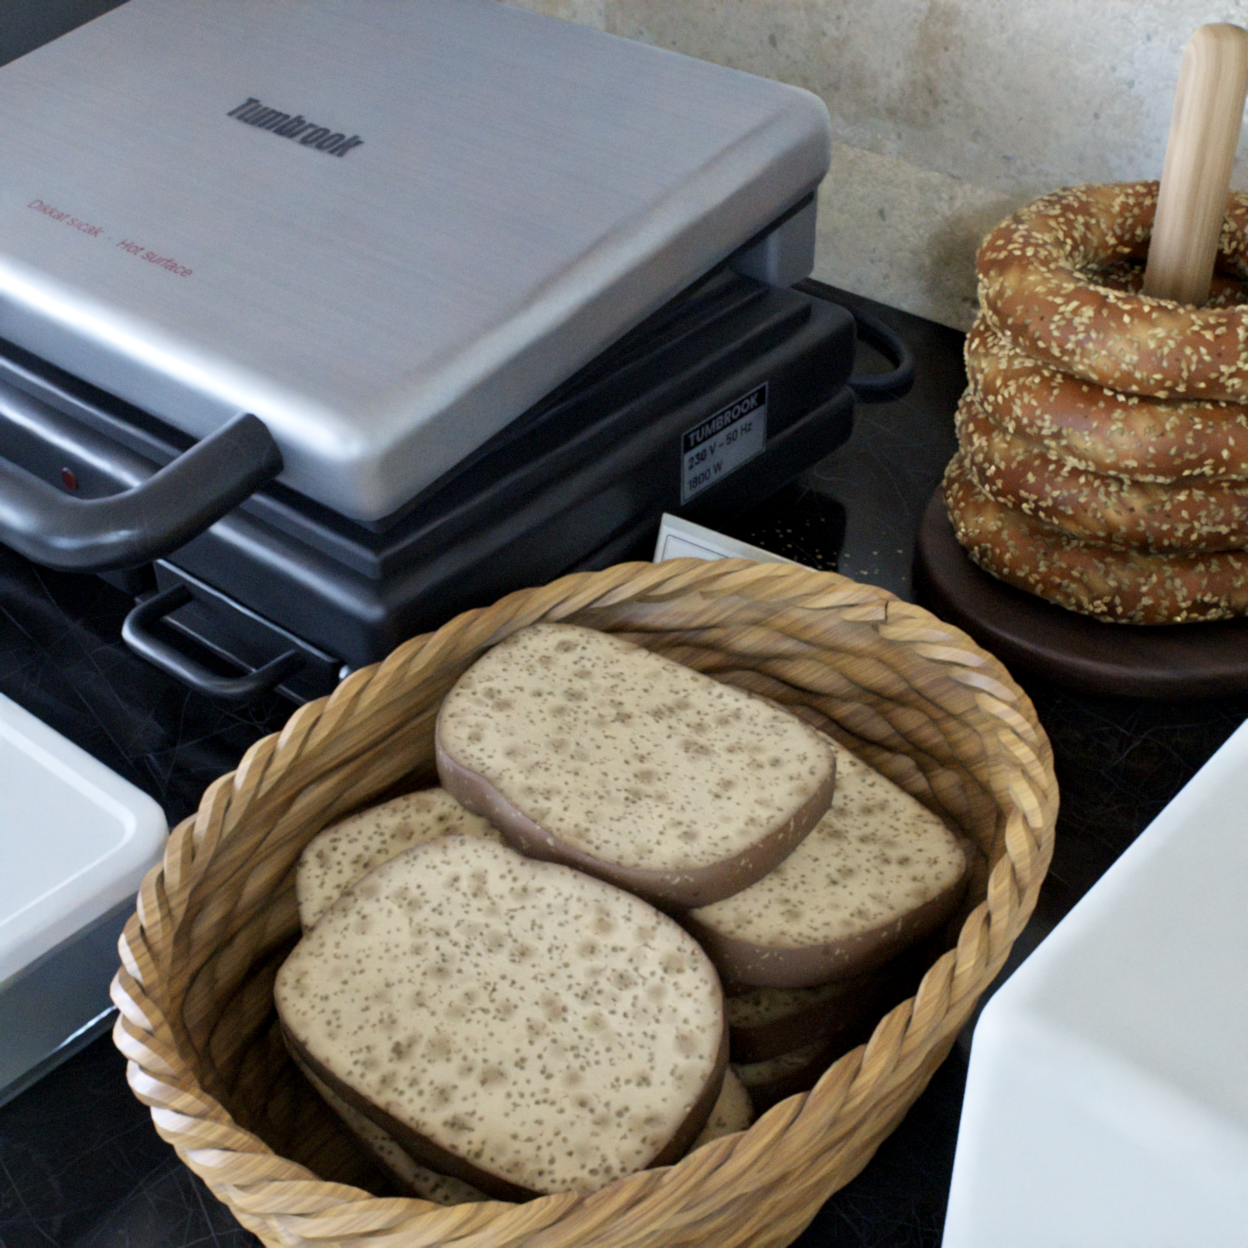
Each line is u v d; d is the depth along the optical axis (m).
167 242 0.617
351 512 0.550
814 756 0.496
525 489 0.612
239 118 0.675
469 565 0.590
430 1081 0.426
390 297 0.578
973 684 0.518
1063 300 0.597
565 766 0.490
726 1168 0.386
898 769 0.550
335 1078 0.430
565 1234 0.374
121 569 0.536
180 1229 0.475
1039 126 0.789
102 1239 0.473
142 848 0.497
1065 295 0.597
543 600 0.547
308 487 0.555
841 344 0.715
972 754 0.523
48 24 0.816
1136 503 0.615
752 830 0.472
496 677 0.519
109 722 0.639
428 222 0.609
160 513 0.531
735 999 0.487
